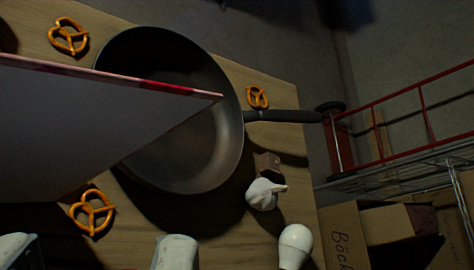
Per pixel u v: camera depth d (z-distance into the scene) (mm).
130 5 1846
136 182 525
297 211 756
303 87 2602
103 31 594
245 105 755
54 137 271
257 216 682
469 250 1836
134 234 524
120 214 520
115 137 292
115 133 284
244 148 715
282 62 2532
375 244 1775
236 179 677
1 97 205
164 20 1960
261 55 2406
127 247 512
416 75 2575
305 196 787
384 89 2729
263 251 666
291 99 862
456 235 1887
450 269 1883
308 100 2592
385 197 2500
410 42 2642
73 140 283
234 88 749
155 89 228
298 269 655
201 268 575
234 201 659
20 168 324
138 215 536
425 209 1812
